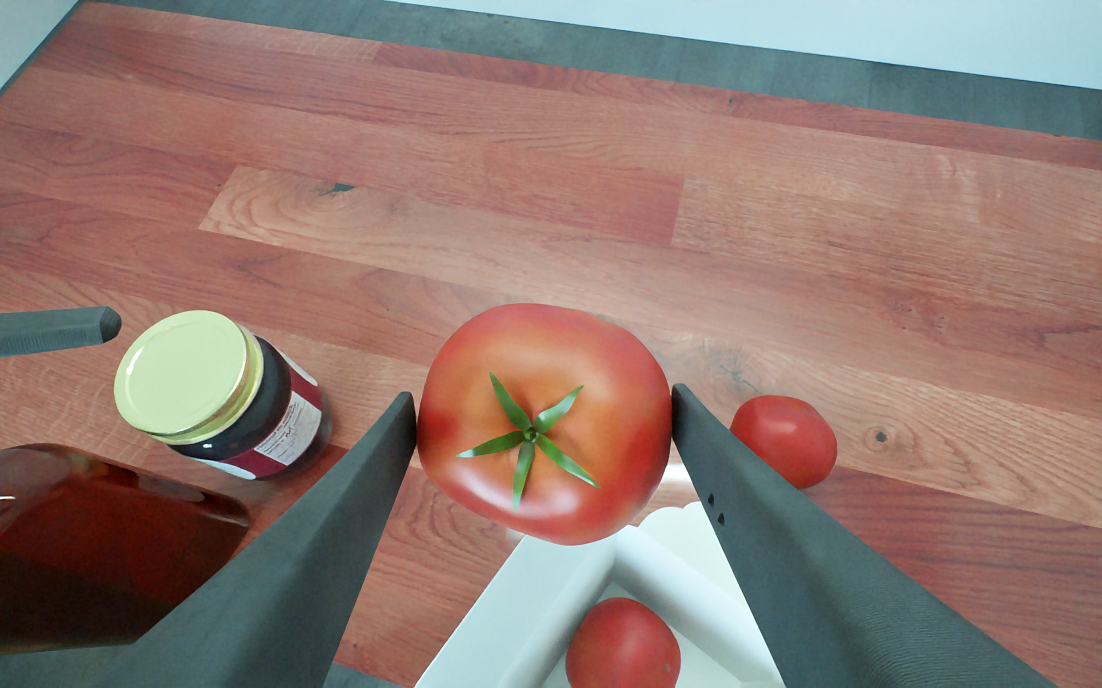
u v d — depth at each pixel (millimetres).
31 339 83
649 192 504
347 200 523
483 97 565
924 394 413
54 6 654
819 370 426
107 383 462
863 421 408
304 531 85
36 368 472
